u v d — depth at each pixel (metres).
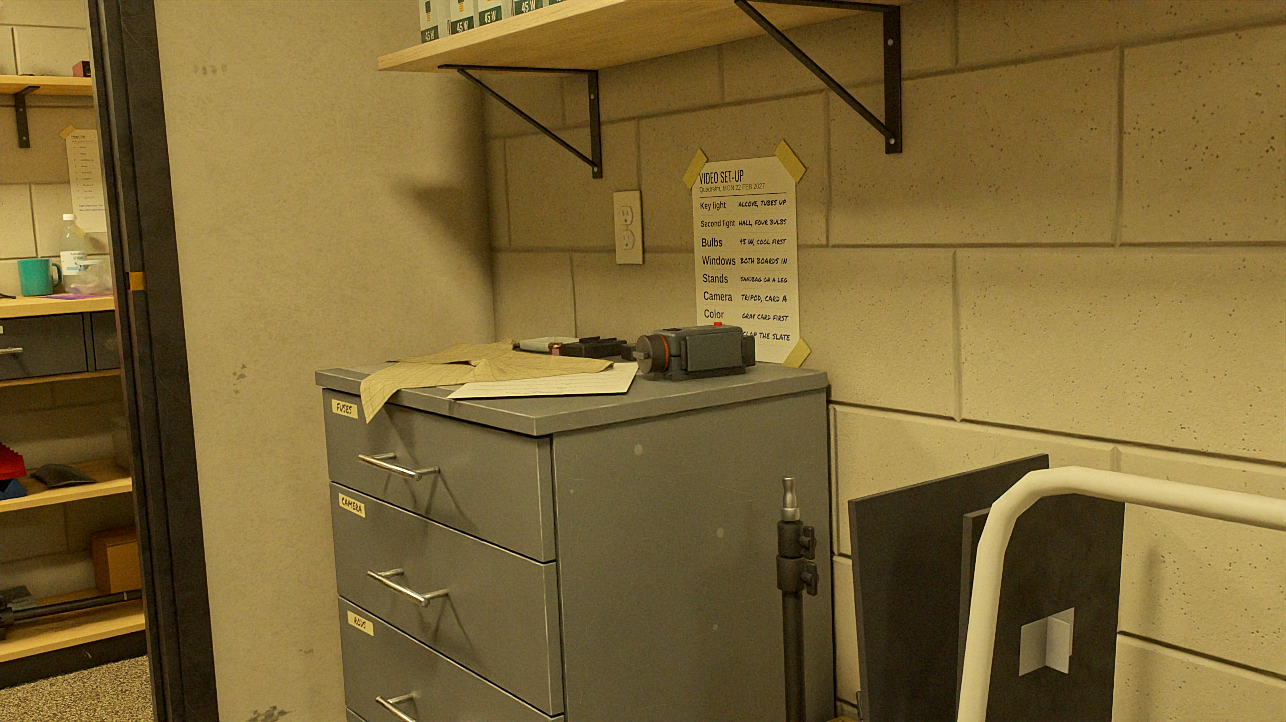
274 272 2.052
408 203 2.186
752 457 1.520
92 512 3.447
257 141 2.019
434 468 1.532
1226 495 0.868
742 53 1.668
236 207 2.007
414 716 1.682
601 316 2.013
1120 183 1.236
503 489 1.408
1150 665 1.269
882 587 1.153
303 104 2.060
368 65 2.122
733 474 1.503
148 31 1.893
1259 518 0.846
